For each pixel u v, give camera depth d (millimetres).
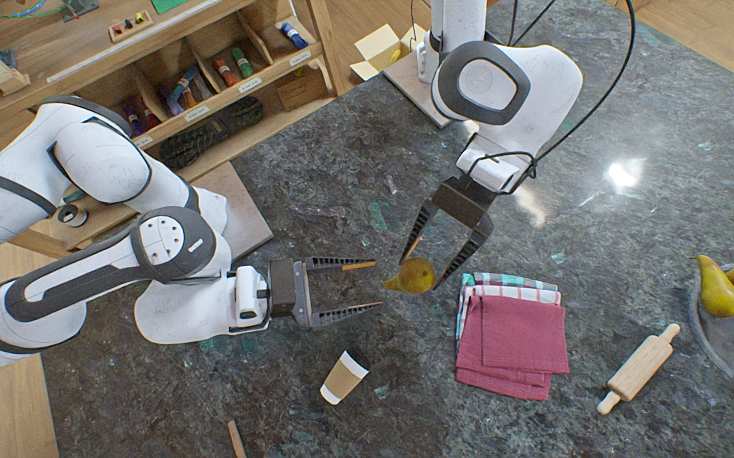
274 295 462
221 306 498
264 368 760
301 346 770
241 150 1848
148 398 763
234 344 790
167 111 1608
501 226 832
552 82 417
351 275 825
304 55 1619
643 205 811
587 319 723
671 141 872
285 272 482
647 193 822
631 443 628
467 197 428
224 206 929
